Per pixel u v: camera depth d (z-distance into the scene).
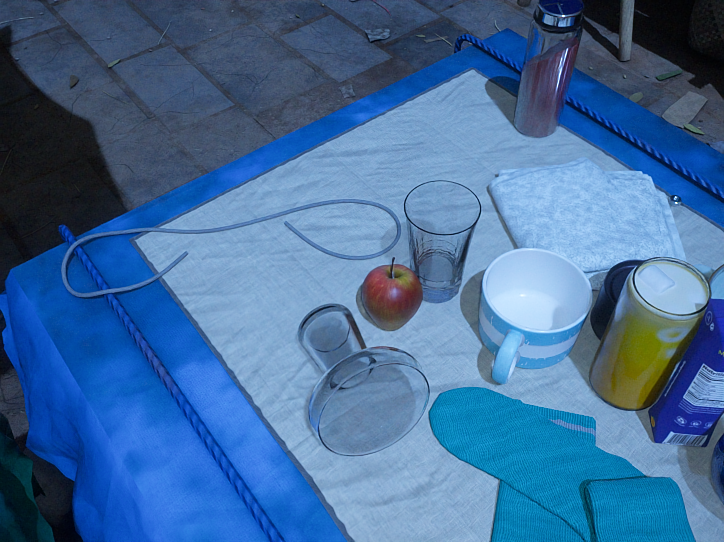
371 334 0.715
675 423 0.603
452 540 0.581
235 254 0.788
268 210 0.832
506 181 0.825
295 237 0.803
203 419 0.658
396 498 0.605
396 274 0.696
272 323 0.726
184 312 0.738
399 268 0.698
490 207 0.828
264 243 0.798
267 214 0.827
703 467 0.617
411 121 0.934
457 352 0.699
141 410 0.665
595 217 0.774
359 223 0.816
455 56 1.031
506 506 0.590
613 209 0.781
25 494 0.829
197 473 0.624
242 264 0.778
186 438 0.646
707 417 0.587
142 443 0.643
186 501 0.608
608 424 0.645
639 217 0.782
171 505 0.606
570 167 0.837
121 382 0.685
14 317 0.778
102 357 0.705
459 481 0.613
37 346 0.739
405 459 0.628
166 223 0.822
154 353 0.696
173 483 0.618
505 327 0.644
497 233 0.801
